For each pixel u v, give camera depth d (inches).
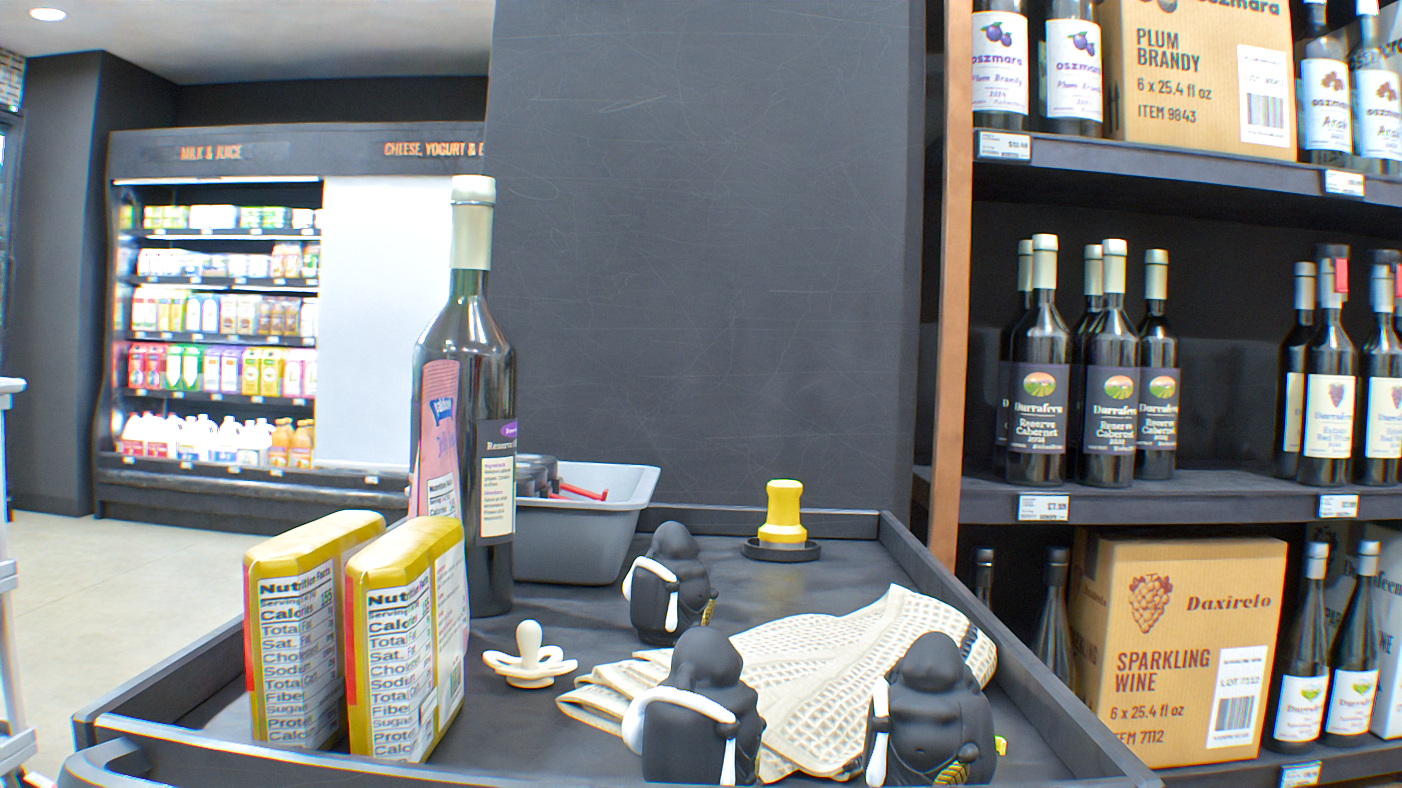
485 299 48.77
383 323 203.88
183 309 214.18
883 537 42.56
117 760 14.12
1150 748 51.09
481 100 239.65
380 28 197.93
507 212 48.71
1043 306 65.37
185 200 231.98
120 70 207.57
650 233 48.86
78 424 200.74
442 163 202.53
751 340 49.04
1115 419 50.53
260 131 201.60
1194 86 50.47
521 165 48.68
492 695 22.53
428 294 203.90
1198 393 65.69
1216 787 50.46
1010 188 58.68
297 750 15.32
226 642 20.99
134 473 201.01
